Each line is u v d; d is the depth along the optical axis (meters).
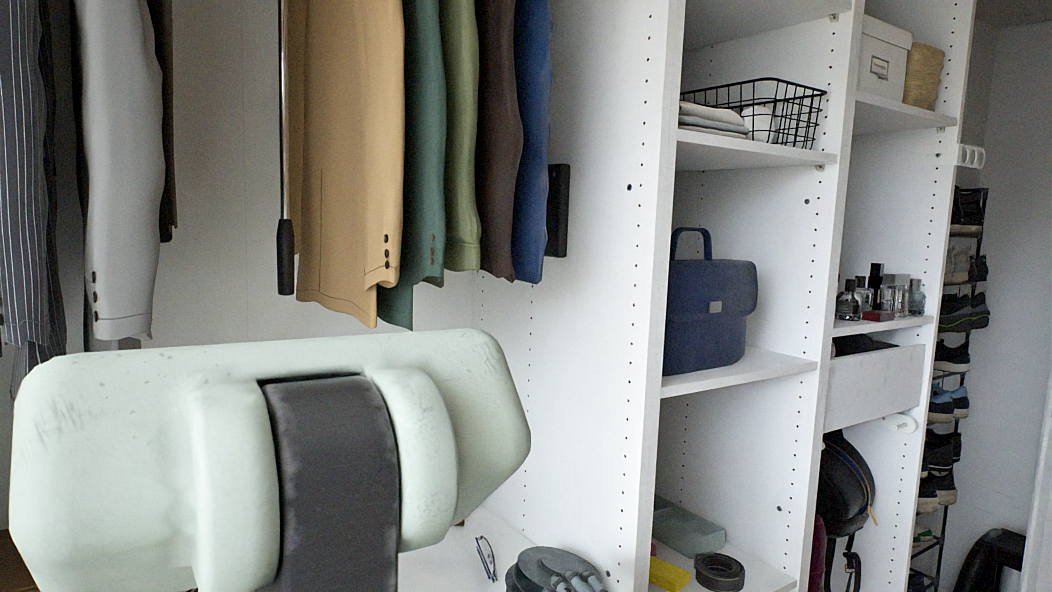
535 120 0.925
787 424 1.386
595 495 1.145
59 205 1.023
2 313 0.577
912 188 1.628
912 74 1.461
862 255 1.739
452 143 0.860
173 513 0.199
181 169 1.114
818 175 1.304
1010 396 2.596
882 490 1.722
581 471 1.175
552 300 1.225
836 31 1.260
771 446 1.421
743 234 1.457
